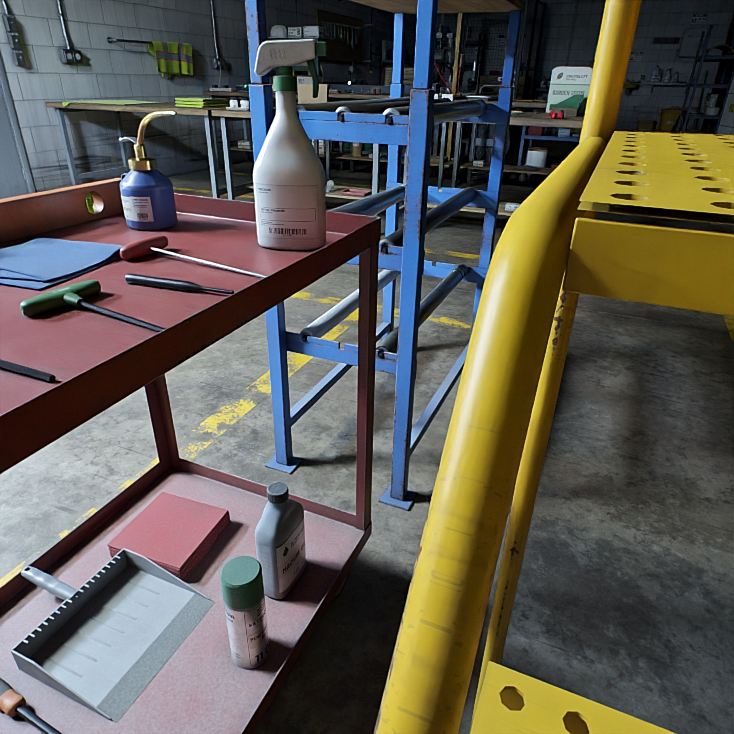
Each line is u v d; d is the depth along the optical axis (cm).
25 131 465.1
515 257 19.2
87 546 116.0
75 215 94.9
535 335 18.7
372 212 163.0
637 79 1115.8
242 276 72.6
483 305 19.5
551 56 1157.8
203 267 75.7
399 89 185.9
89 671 91.5
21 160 467.0
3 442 36.3
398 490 151.2
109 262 76.5
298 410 165.8
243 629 88.0
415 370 136.1
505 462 18.3
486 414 18.4
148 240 79.3
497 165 183.7
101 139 534.0
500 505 18.2
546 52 1158.3
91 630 98.2
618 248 19.1
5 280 68.4
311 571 111.3
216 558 113.8
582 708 28.5
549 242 19.4
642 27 1077.4
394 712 17.7
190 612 101.8
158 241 80.6
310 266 70.1
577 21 1114.7
